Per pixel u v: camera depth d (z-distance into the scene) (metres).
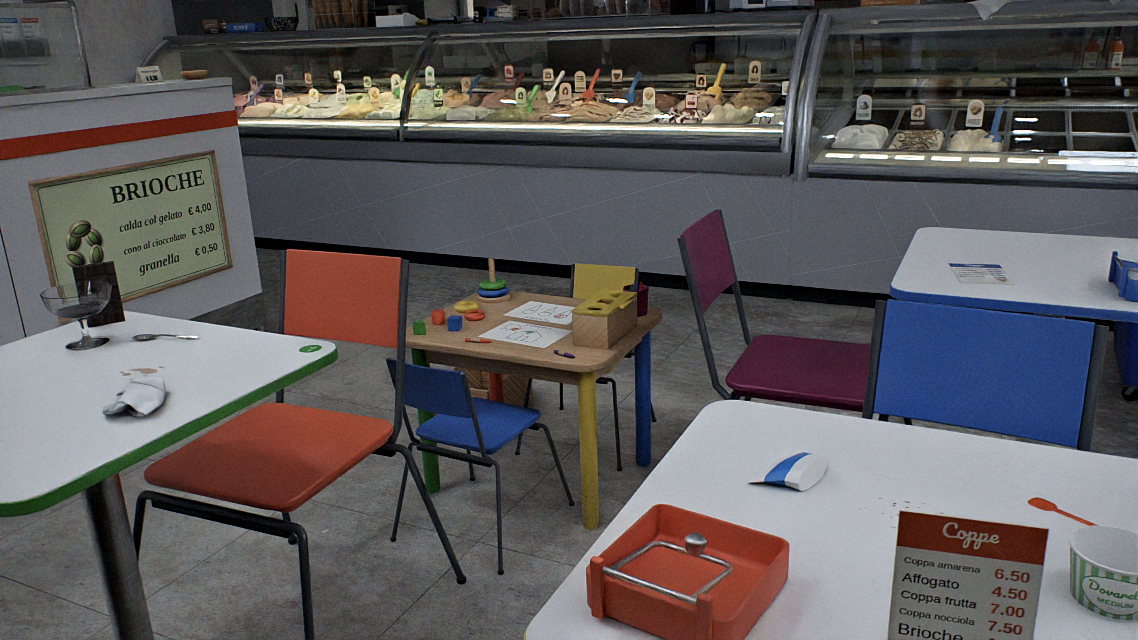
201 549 2.301
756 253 4.102
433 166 4.748
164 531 2.392
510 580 2.124
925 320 1.504
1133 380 2.887
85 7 5.393
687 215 4.196
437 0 7.689
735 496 1.000
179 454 1.818
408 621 1.990
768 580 0.791
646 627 0.775
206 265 3.448
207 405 1.303
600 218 4.402
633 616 0.781
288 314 2.061
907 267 1.879
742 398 3.098
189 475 1.729
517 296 2.701
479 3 10.043
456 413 2.082
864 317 3.884
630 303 2.294
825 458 1.078
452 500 2.496
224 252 3.521
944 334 1.492
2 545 2.354
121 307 1.700
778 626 0.783
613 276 2.852
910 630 0.682
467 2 7.999
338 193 5.089
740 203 4.066
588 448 2.245
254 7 6.576
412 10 7.589
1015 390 1.443
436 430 2.242
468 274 4.804
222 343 1.566
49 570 2.234
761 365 2.172
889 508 0.964
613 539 0.925
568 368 2.154
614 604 0.789
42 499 1.064
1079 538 0.819
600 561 0.777
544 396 3.177
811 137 4.254
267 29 6.712
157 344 1.574
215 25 5.768
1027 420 1.435
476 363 2.339
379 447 1.952
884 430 1.145
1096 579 0.770
